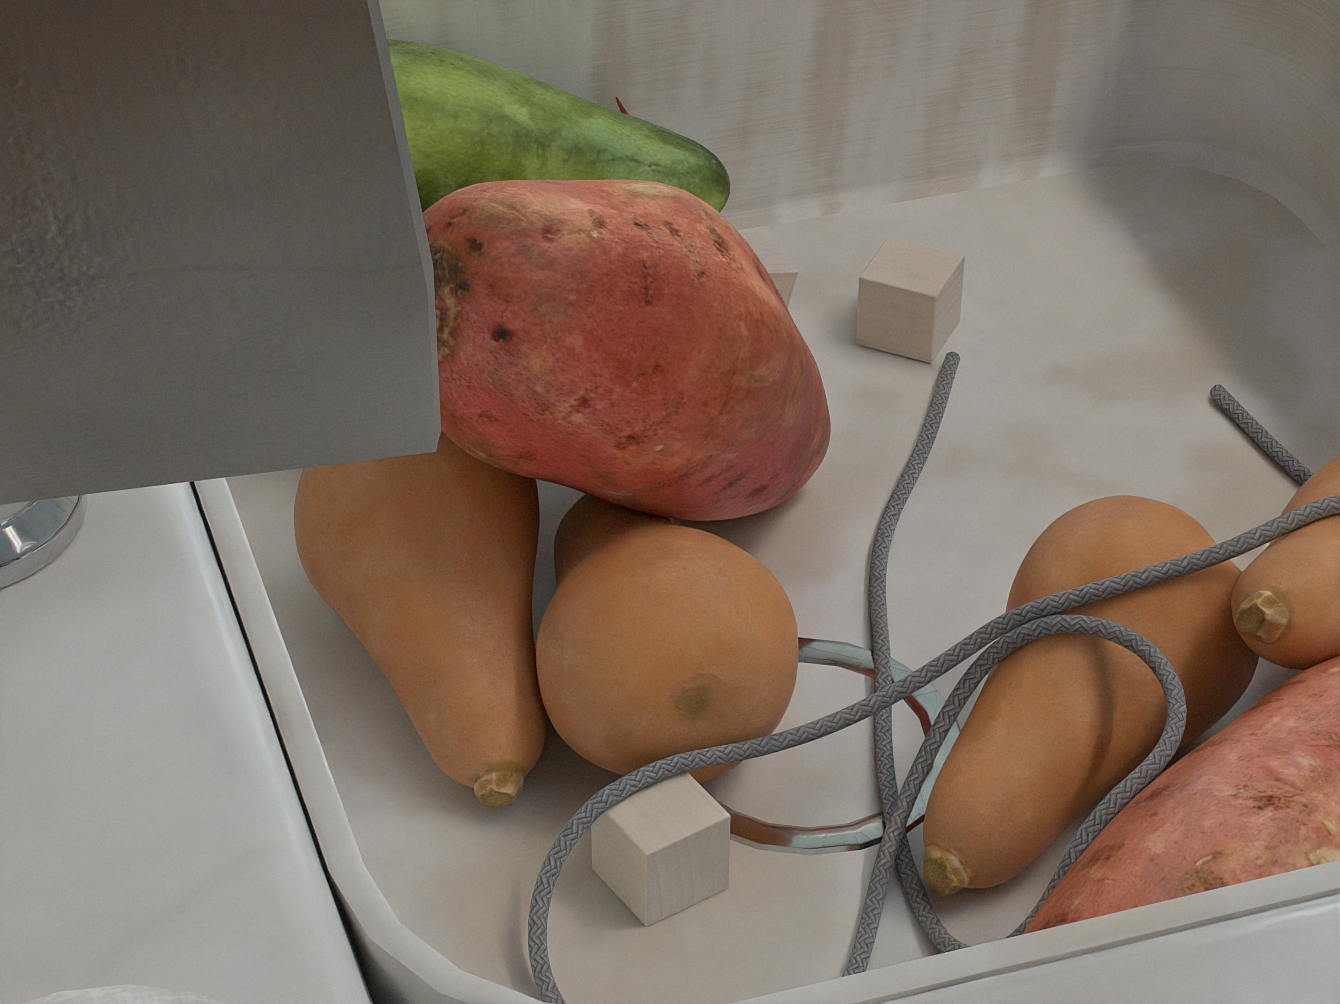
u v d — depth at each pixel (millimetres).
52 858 550
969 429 988
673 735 832
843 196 1084
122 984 528
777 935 821
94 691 584
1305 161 1084
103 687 584
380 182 103
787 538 946
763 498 908
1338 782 757
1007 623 836
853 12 1049
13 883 546
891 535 942
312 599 923
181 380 112
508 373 803
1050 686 827
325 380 114
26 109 99
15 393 111
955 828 817
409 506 866
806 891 833
